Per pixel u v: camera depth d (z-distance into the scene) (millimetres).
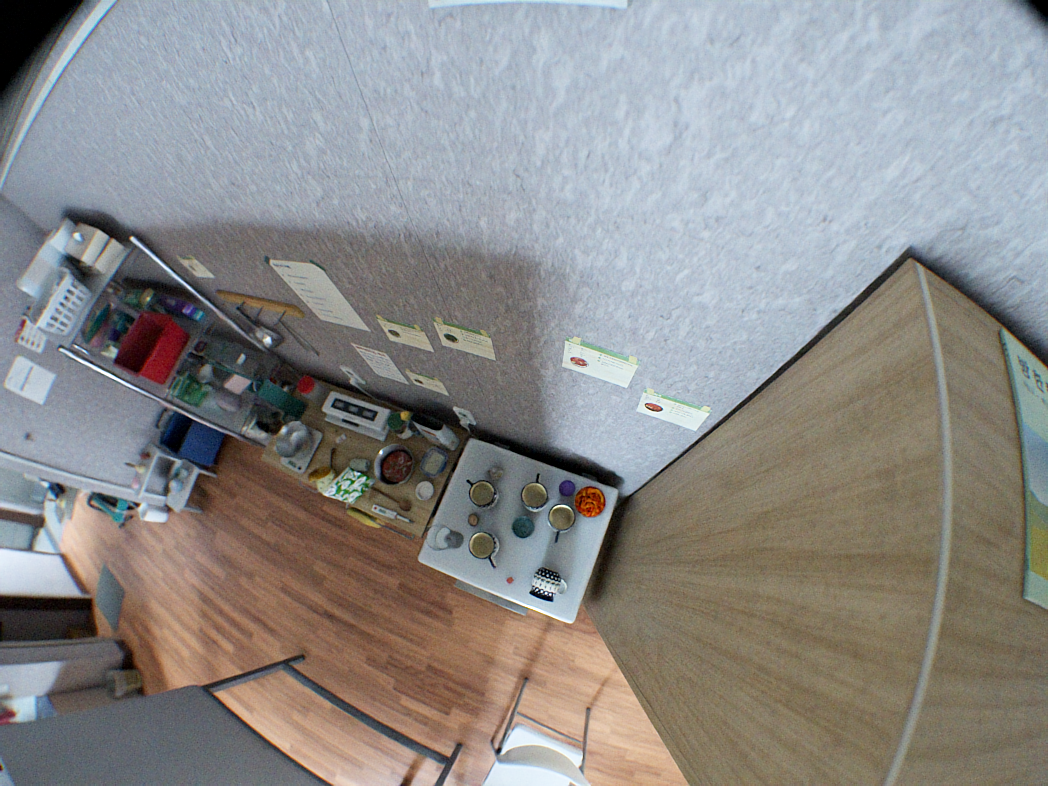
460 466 1353
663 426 817
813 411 354
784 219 274
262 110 279
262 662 1923
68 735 429
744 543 422
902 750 128
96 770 425
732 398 602
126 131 267
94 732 527
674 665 479
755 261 335
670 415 749
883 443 232
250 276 762
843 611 220
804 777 177
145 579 2054
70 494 1372
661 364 594
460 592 2054
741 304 402
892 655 161
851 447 273
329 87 253
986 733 120
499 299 581
